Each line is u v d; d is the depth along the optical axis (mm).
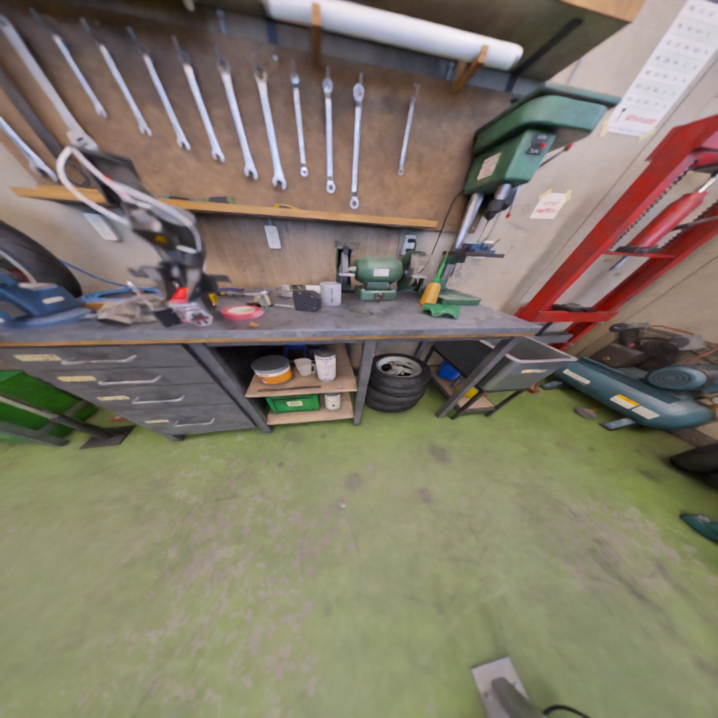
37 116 493
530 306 1025
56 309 474
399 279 871
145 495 792
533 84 565
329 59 484
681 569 677
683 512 833
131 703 440
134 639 510
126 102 494
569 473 959
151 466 893
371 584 613
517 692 442
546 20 417
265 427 1014
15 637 504
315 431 1103
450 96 552
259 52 465
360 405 956
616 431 1210
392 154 627
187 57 444
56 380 552
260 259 835
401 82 523
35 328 446
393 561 660
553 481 921
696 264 1085
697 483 946
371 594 595
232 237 761
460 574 641
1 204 615
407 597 593
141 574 608
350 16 377
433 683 477
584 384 1334
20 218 645
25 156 539
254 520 739
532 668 501
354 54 493
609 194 810
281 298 791
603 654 524
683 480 956
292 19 377
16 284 403
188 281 395
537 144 504
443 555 679
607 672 501
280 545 681
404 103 551
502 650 522
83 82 453
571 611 585
